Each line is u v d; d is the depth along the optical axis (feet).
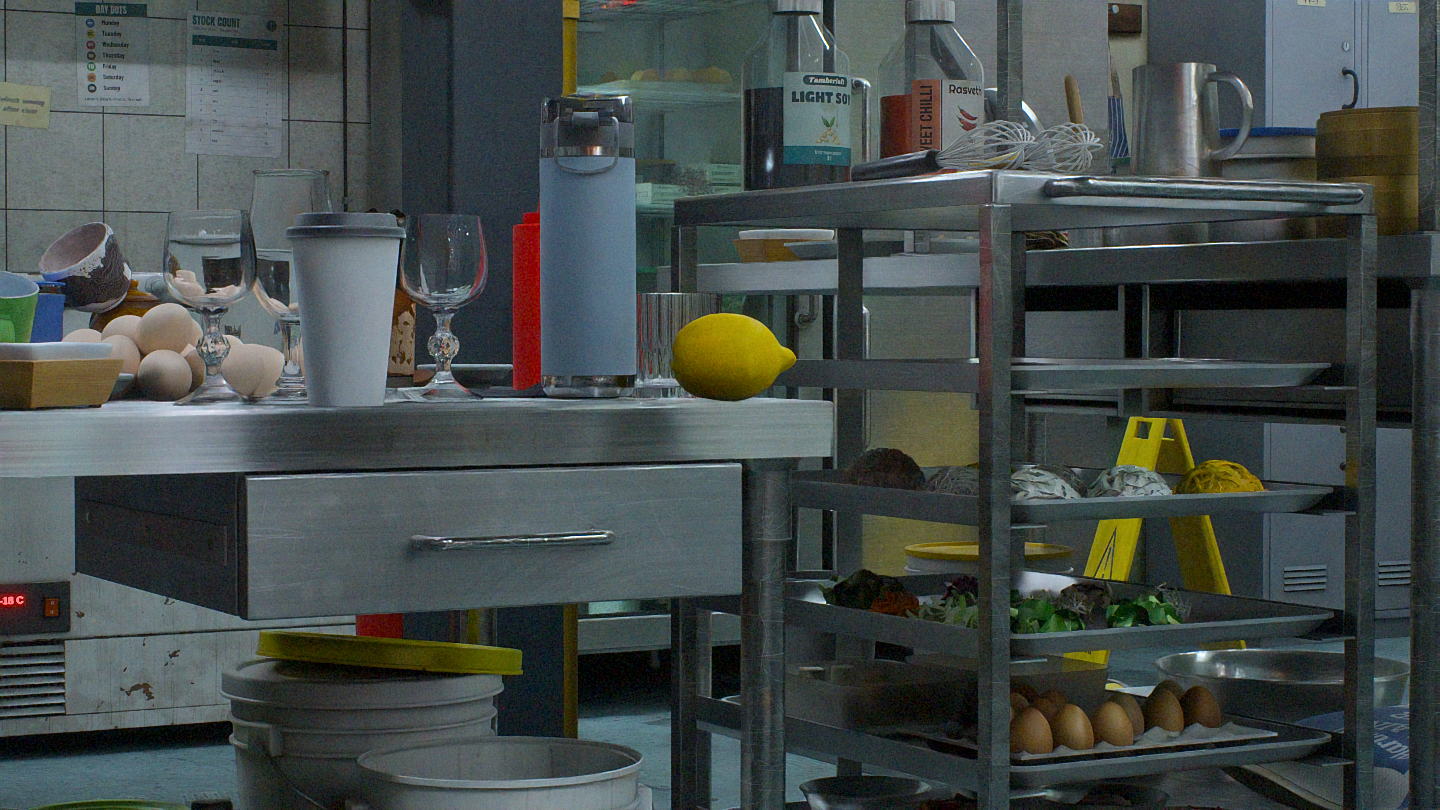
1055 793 9.367
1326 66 21.607
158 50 18.522
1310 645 21.601
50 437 6.413
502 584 6.961
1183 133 8.961
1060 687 9.469
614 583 7.117
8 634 15.723
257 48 18.859
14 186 18.068
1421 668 8.698
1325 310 9.372
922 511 8.350
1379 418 9.235
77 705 15.943
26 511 15.771
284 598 6.677
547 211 7.464
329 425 6.752
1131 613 8.552
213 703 16.346
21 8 18.062
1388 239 8.675
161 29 18.529
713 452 7.281
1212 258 9.433
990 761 7.945
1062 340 10.692
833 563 18.375
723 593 7.277
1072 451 19.312
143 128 18.485
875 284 11.319
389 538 6.808
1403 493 22.107
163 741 16.560
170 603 16.200
